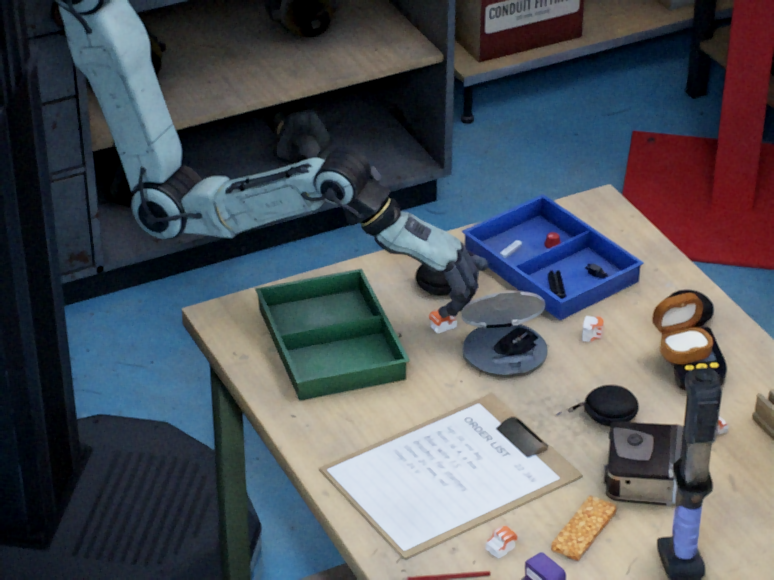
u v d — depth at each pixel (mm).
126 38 3183
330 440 3074
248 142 5072
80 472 3877
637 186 5091
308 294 3341
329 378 3139
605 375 3195
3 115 3263
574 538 2886
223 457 3459
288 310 3321
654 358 3228
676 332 3199
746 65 4773
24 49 3351
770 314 4699
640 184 5098
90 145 4477
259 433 3127
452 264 3161
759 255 4860
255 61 4774
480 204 5052
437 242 3170
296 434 3085
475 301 3181
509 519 2938
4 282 3400
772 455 3046
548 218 3523
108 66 3191
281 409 3131
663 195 5059
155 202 3295
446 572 2854
